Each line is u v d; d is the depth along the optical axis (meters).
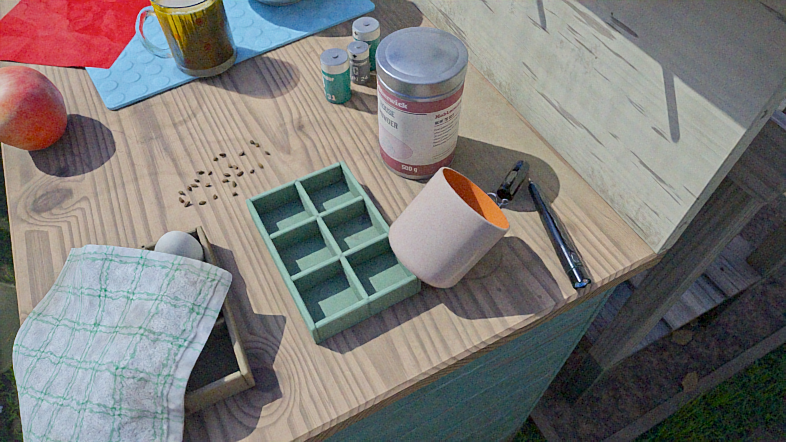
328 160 0.592
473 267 0.509
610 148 0.519
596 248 0.522
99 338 0.422
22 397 0.434
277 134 0.617
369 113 0.638
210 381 0.438
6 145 0.606
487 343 0.465
